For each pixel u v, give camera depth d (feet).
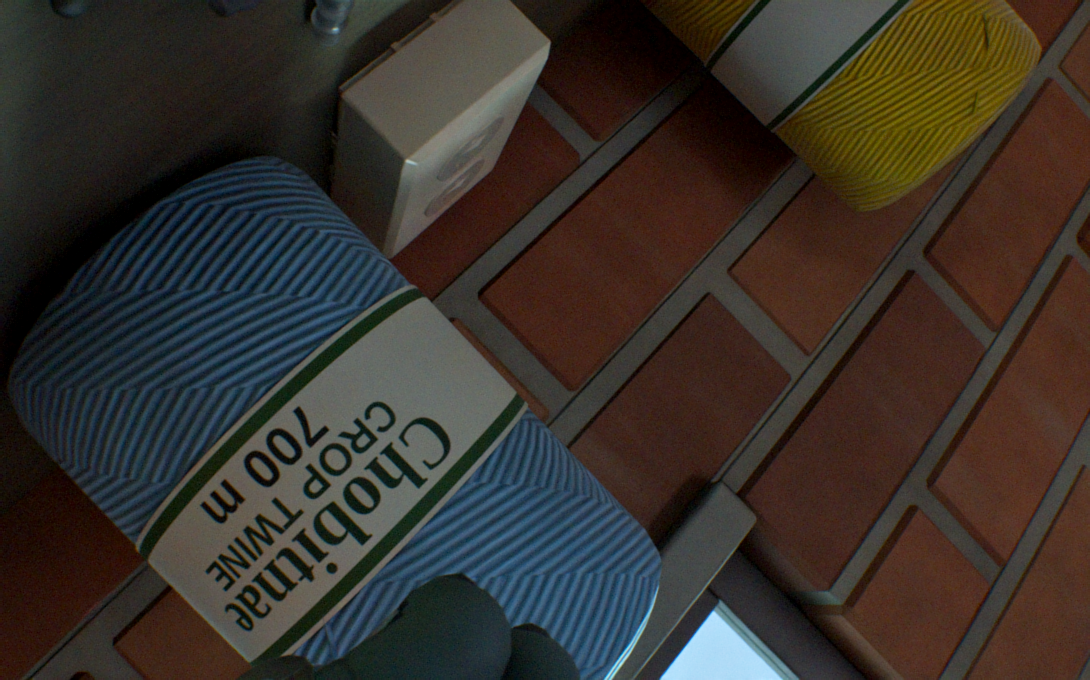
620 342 1.543
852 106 1.320
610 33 1.704
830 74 1.308
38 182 0.615
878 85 1.288
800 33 1.299
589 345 1.517
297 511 0.706
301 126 0.944
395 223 1.117
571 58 1.662
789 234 1.702
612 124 1.648
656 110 1.698
